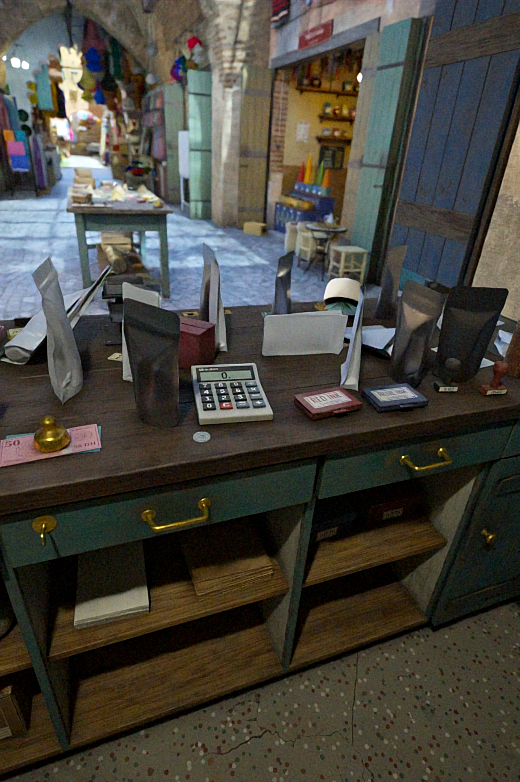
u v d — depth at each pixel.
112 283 0.897
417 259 1.725
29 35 13.122
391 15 4.195
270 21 6.615
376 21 4.384
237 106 6.997
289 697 1.163
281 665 1.117
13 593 0.696
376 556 1.080
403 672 1.237
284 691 1.176
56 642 0.853
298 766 1.034
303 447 0.716
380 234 4.646
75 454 0.649
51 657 0.833
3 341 0.984
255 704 1.144
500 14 1.268
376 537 1.134
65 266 4.876
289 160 7.372
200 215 8.359
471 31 1.370
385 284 1.215
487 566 1.190
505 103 1.281
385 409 0.798
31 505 0.592
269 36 6.695
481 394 0.890
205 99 7.494
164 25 10.178
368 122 4.593
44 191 10.651
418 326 0.852
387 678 1.220
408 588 1.324
